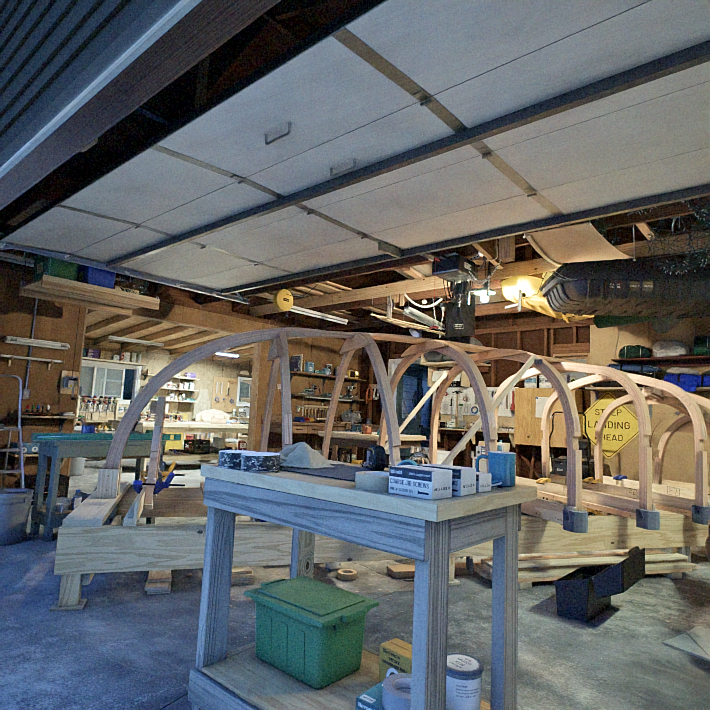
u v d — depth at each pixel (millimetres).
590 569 3175
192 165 2704
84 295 4767
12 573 3141
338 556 3103
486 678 2119
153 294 6695
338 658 1566
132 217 3521
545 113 2062
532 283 4950
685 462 6124
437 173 2709
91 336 11196
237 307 7629
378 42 1745
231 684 1524
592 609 2820
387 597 3023
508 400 7638
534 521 3556
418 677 1119
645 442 3666
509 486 1483
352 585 3209
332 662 1546
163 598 2843
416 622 1139
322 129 2330
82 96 1843
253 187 2976
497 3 1569
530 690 2039
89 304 5339
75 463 7493
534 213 3187
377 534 1213
